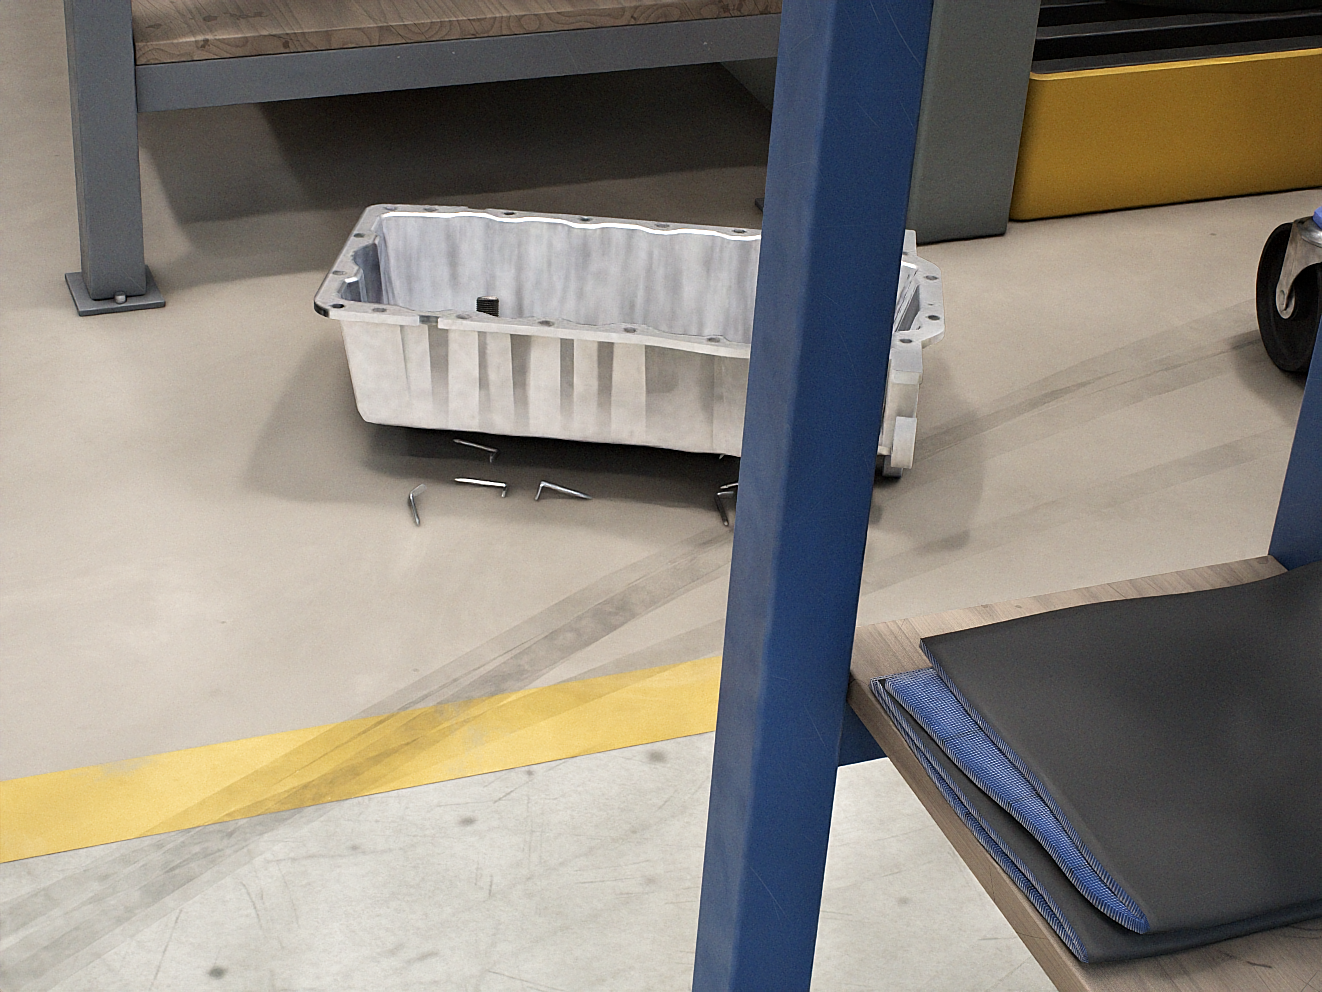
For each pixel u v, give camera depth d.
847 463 1.056
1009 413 1.955
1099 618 1.126
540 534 1.763
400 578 1.705
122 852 1.444
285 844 1.459
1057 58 2.302
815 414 1.036
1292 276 1.987
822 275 1.001
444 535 1.754
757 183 2.297
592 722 1.578
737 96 2.472
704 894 1.213
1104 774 1.034
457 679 1.609
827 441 1.046
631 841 1.481
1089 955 0.957
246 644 1.628
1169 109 2.251
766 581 1.080
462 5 2.029
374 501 1.787
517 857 1.462
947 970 1.401
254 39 1.950
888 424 1.727
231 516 1.759
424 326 1.741
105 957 1.369
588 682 1.614
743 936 1.183
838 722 1.133
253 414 1.882
